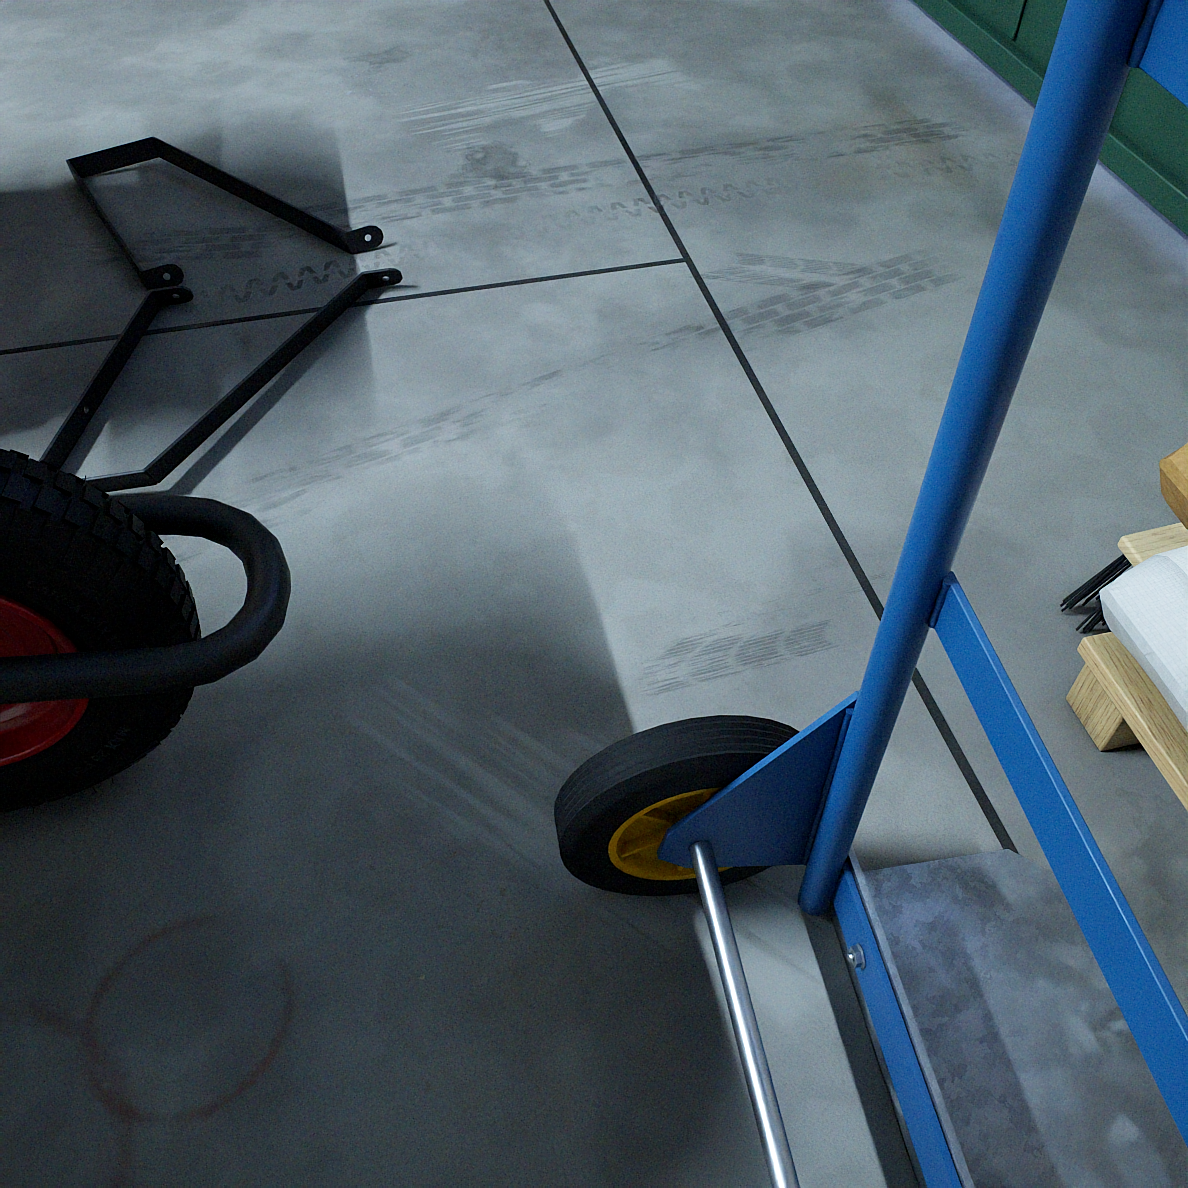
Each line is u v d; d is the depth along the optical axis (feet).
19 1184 2.283
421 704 3.119
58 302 4.540
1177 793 2.662
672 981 2.566
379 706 3.116
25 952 2.627
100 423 3.996
